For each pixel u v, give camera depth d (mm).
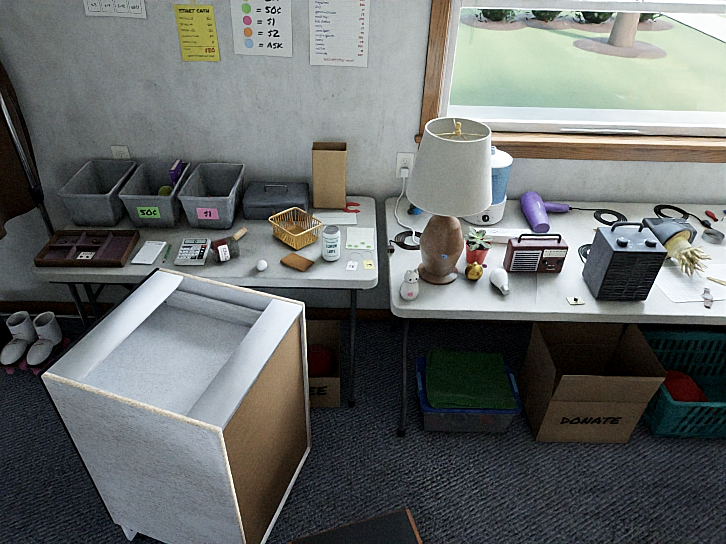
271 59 1978
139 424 1307
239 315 1656
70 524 1859
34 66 2000
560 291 1789
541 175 2257
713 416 2080
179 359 1555
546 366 2048
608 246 1663
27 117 2121
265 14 1883
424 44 1941
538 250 1808
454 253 1723
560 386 1960
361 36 1925
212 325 1676
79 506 1912
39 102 2083
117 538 1823
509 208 2240
